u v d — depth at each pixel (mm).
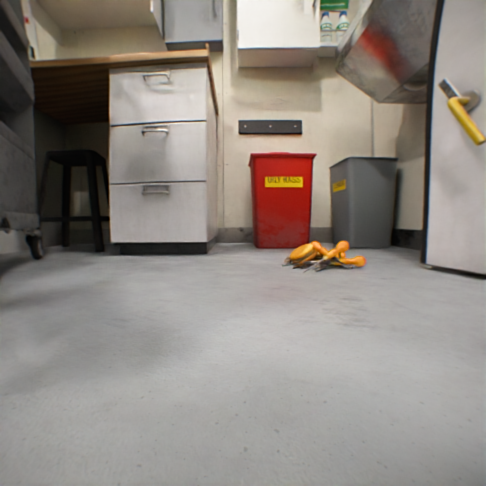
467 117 513
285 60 1382
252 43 1276
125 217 1004
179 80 951
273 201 1216
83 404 181
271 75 1457
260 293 488
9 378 210
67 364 234
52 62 930
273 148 1495
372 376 213
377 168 1168
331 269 707
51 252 1143
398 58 812
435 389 192
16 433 156
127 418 169
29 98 786
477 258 547
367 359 241
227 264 815
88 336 297
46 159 1111
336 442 148
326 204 1511
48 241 1394
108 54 1481
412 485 125
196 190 985
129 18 1398
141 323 343
